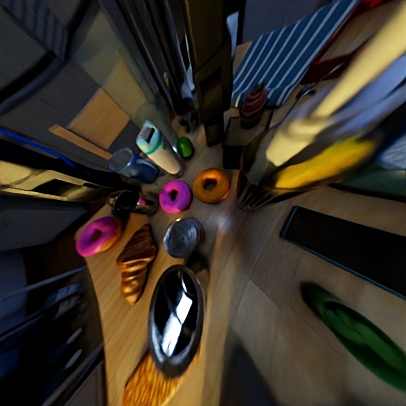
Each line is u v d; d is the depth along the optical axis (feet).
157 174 1.062
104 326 0.743
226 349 0.532
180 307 0.552
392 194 0.510
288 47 0.980
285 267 0.537
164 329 0.463
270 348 0.496
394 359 0.389
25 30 3.204
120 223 0.950
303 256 0.532
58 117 3.649
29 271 4.283
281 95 0.815
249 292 0.549
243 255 0.599
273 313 0.512
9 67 3.198
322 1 3.167
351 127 0.171
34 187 0.623
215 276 0.613
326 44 0.799
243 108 0.791
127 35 5.088
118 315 0.734
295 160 0.218
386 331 0.455
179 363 0.395
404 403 0.432
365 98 0.165
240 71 1.115
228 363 0.523
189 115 0.992
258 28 3.484
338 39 0.866
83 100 3.786
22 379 3.034
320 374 0.462
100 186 0.724
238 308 0.547
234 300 0.558
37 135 3.594
